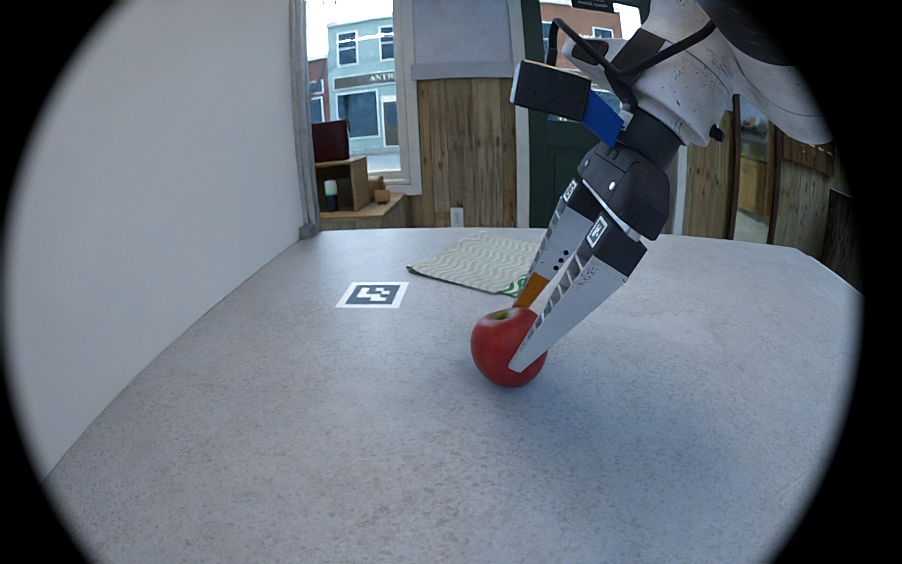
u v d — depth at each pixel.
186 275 0.473
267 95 0.637
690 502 0.201
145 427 0.291
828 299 0.435
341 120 1.700
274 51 0.628
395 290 0.557
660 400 0.307
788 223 1.832
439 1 1.699
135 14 0.262
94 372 0.297
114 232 0.330
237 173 0.581
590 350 0.393
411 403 0.337
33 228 0.206
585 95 0.212
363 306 0.516
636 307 0.473
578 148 2.088
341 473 0.264
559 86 0.212
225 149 0.538
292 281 0.612
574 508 0.221
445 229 0.835
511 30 1.717
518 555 0.194
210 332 0.466
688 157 1.849
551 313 0.266
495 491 0.244
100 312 0.313
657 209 0.204
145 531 0.186
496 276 0.575
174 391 0.347
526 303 0.367
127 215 0.349
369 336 0.445
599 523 0.206
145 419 0.302
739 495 0.189
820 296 0.450
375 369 0.386
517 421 0.308
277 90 0.671
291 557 0.194
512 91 0.255
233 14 0.465
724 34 0.120
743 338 0.375
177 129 0.415
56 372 0.239
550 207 2.270
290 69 0.707
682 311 0.453
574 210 0.318
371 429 0.308
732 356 0.347
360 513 0.231
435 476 0.261
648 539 0.184
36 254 0.214
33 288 0.212
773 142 1.616
